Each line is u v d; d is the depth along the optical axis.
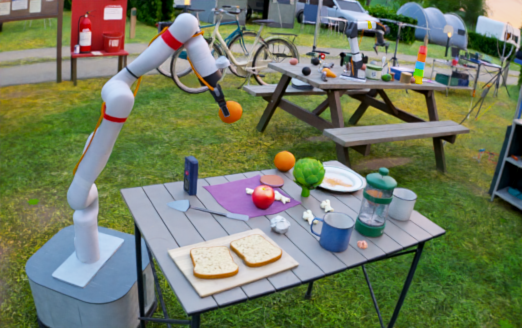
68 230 1.765
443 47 19.567
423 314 1.909
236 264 1.021
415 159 3.935
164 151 3.449
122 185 2.847
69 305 1.420
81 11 4.965
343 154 3.121
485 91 3.636
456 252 2.474
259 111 4.769
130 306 1.521
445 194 3.270
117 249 1.696
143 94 4.997
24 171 2.835
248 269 1.028
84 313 1.415
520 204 2.990
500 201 3.250
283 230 1.205
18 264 1.913
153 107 4.502
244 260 1.055
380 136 3.026
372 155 3.917
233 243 1.102
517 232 2.780
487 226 2.812
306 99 5.517
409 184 3.379
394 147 4.204
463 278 2.221
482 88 9.179
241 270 1.022
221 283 0.968
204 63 1.300
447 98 7.085
